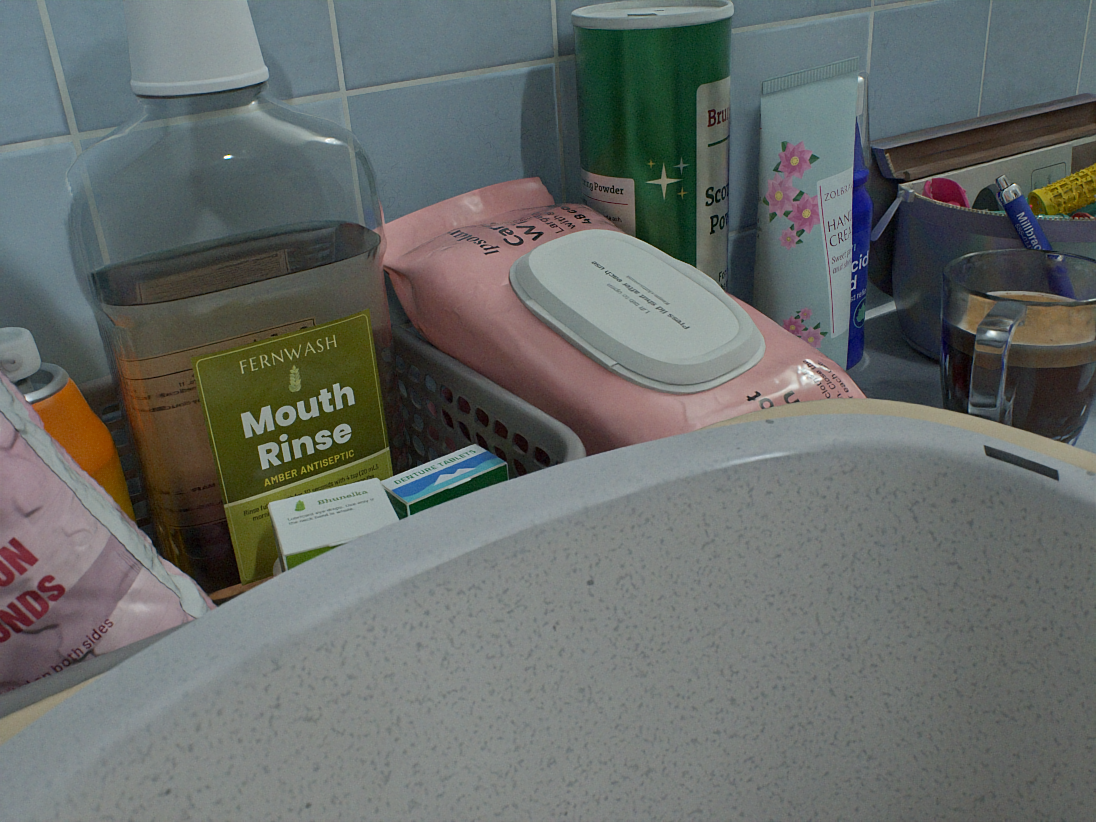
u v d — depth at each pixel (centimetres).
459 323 41.4
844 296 51.5
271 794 20.9
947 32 65.2
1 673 27.9
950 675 26.4
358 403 40.6
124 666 20.5
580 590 25.2
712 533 26.5
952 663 26.4
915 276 61.6
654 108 45.5
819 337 51.0
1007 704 25.5
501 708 24.3
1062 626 24.4
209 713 20.2
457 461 37.5
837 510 27.0
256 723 20.8
